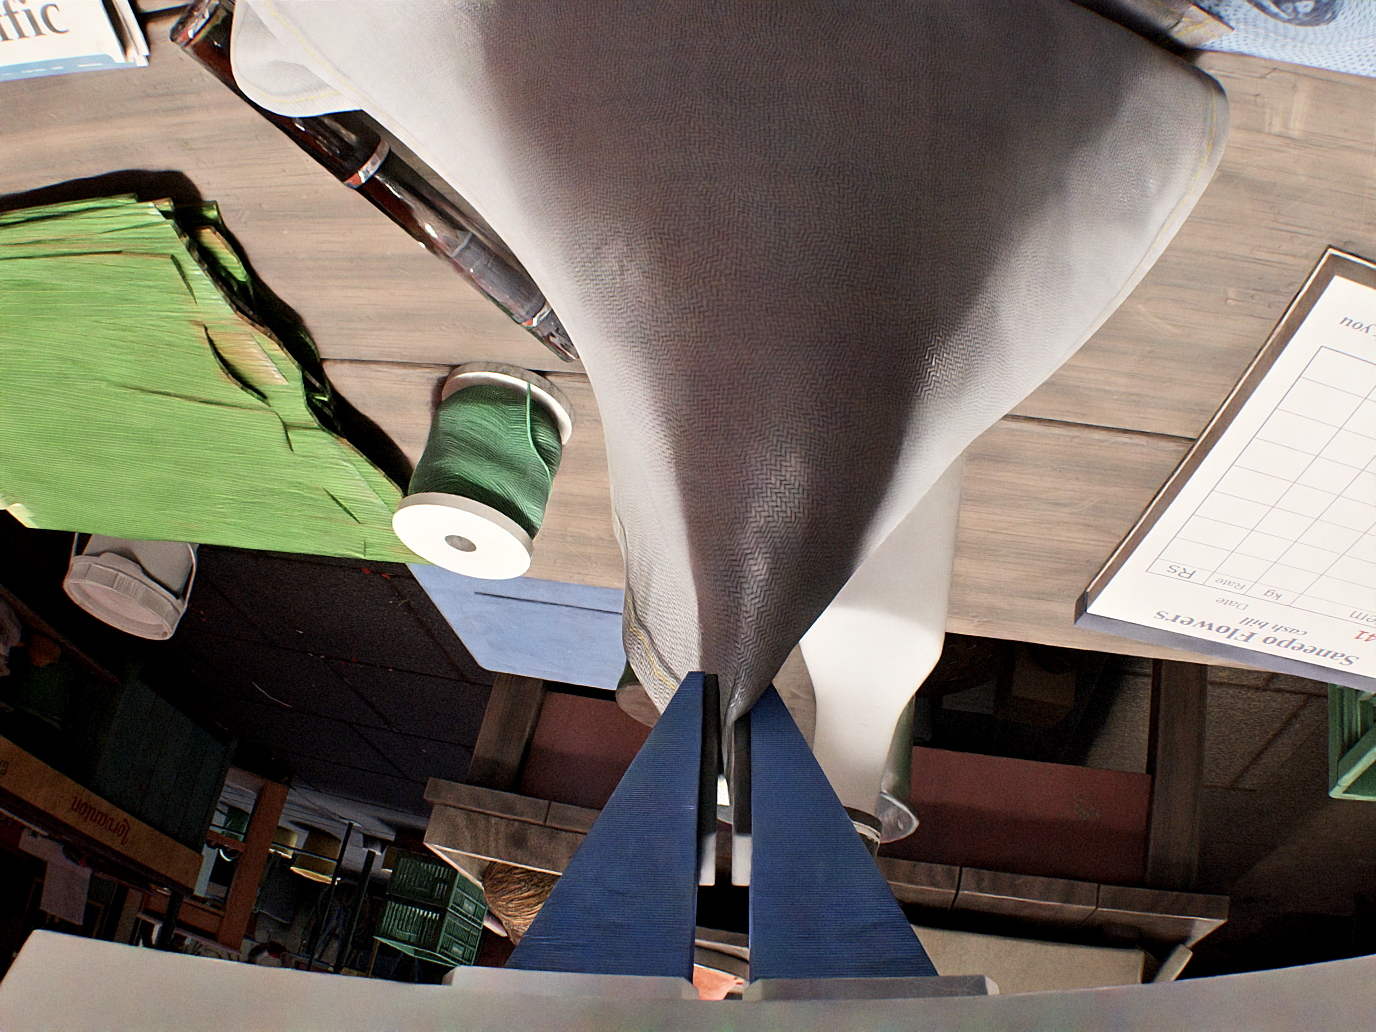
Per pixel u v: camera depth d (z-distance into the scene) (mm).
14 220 293
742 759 132
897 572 281
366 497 391
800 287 137
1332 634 338
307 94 229
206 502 426
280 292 321
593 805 1179
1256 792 2626
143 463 407
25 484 457
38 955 73
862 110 142
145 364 334
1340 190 199
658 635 171
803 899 108
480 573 343
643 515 183
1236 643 359
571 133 148
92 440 400
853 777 268
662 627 170
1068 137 154
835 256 138
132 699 3813
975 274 145
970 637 1636
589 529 413
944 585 289
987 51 149
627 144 144
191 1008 70
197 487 416
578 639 984
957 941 1055
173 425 371
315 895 8162
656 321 144
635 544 191
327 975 74
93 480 434
